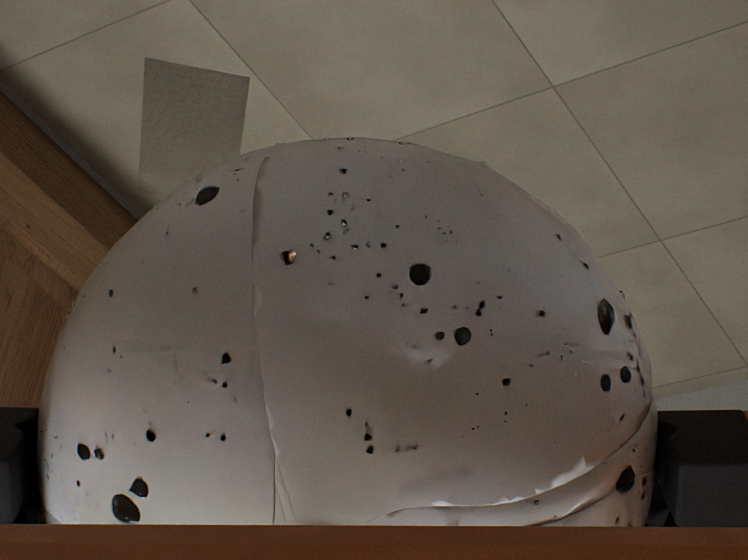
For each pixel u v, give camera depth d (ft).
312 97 6.009
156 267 0.474
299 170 0.481
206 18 5.736
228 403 0.453
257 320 0.452
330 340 0.447
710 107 5.821
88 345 0.482
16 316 5.556
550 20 5.562
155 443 0.463
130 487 0.471
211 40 5.823
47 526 0.383
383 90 5.936
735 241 6.419
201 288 0.461
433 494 0.451
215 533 0.378
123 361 0.469
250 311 0.453
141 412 0.464
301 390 0.448
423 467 0.449
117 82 6.059
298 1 5.620
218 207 0.477
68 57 5.978
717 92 5.756
